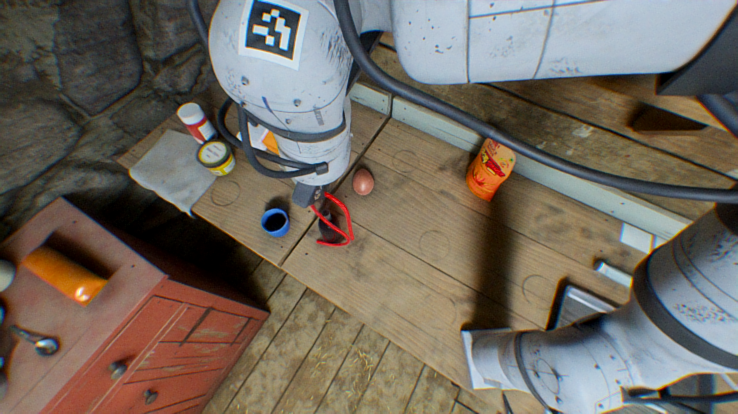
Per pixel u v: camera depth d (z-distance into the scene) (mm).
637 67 105
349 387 1353
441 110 141
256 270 1605
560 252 737
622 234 759
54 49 670
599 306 663
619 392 312
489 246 743
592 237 756
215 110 955
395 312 668
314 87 134
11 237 726
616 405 317
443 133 878
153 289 675
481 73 121
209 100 976
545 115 690
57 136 735
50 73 688
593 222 775
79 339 620
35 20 628
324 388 1351
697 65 94
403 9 108
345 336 1453
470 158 871
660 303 217
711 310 187
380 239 750
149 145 887
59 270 628
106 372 688
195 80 1003
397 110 905
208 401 1314
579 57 104
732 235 175
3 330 628
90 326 632
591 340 338
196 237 1357
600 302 652
